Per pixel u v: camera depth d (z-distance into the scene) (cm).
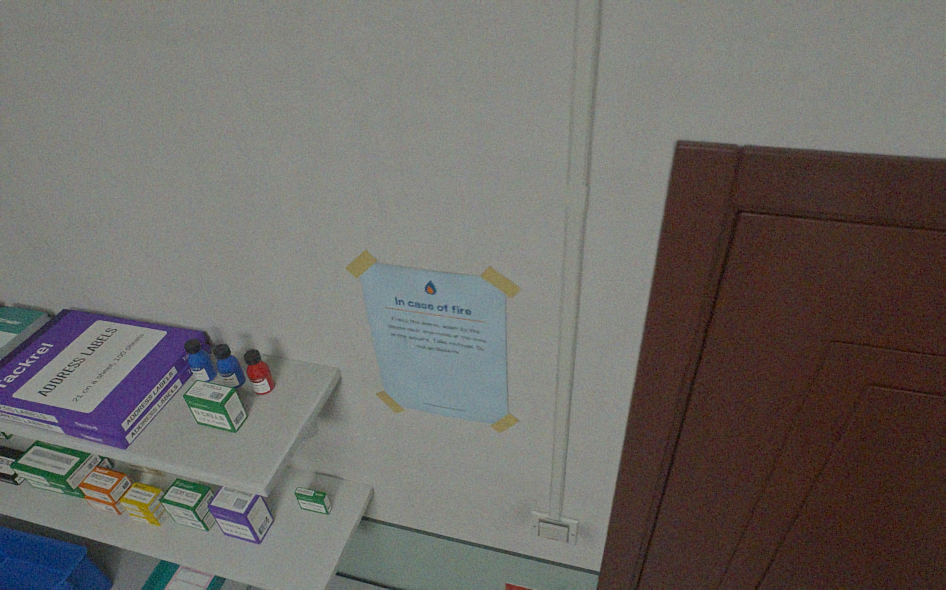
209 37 66.7
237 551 110.3
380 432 107.2
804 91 54.0
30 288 108.9
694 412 83.2
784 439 81.8
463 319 83.6
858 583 96.9
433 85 63.3
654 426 84.8
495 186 69.0
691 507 96.9
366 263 81.8
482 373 89.6
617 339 78.6
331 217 78.6
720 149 57.8
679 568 109.3
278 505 117.5
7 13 72.0
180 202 84.4
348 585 148.9
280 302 92.2
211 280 93.3
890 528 86.6
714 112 57.3
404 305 85.0
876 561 92.2
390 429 105.8
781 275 66.3
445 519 120.9
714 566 105.9
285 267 86.9
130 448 87.3
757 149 57.1
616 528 103.7
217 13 64.6
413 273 80.5
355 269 83.1
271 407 92.4
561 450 94.4
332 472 121.2
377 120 67.7
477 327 83.9
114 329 101.9
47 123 81.7
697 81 55.9
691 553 105.2
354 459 115.6
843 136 55.5
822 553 94.5
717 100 56.5
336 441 113.2
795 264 65.0
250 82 69.0
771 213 62.6
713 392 79.9
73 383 92.1
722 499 93.5
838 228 61.1
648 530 104.1
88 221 92.4
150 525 115.2
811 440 80.6
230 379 94.2
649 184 63.8
